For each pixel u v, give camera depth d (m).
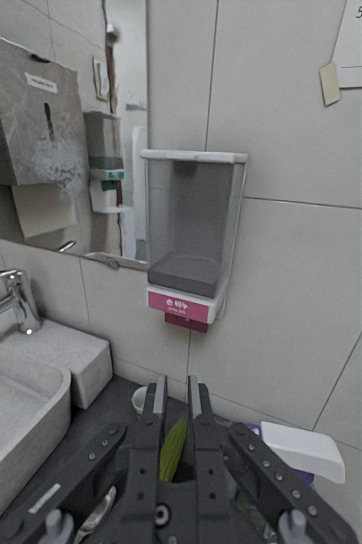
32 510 0.088
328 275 0.314
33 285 0.578
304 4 0.225
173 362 0.499
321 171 0.272
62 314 0.581
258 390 0.442
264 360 0.409
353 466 0.430
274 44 0.244
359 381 0.358
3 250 0.566
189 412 0.145
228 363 0.443
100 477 0.118
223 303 0.383
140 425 0.126
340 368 0.362
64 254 0.491
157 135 0.324
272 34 0.241
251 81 0.263
